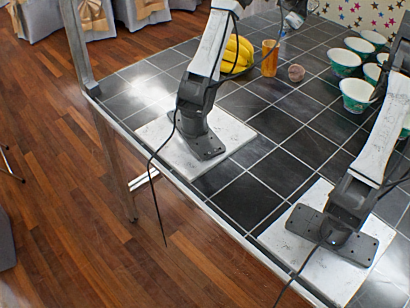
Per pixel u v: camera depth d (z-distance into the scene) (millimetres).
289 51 1155
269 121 882
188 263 1395
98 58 2659
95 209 1598
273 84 1003
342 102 941
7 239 1357
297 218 643
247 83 1007
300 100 946
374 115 900
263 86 996
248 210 688
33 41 2953
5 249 1276
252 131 837
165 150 797
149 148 820
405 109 467
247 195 715
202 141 801
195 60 741
